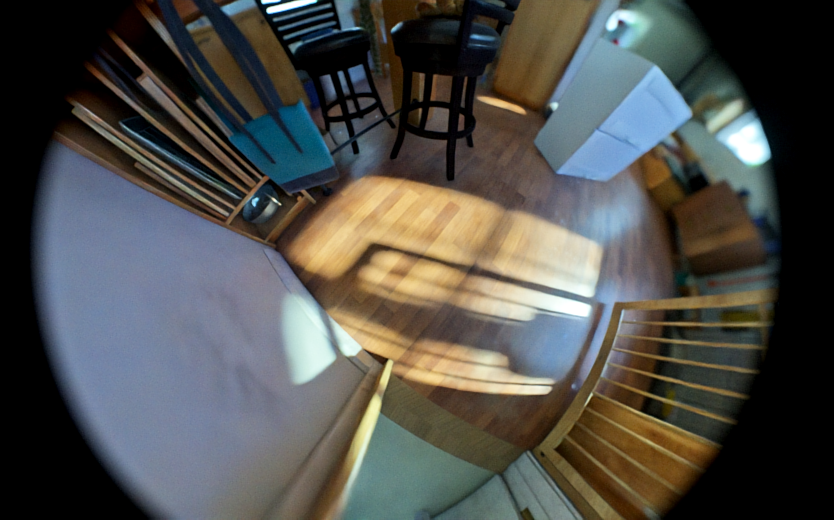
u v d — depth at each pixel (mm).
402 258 630
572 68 574
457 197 707
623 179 748
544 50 509
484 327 527
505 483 247
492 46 228
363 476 315
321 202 746
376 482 302
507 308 541
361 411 245
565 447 243
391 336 539
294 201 656
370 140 885
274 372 203
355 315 569
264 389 158
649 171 683
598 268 545
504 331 514
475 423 398
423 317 556
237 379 135
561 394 384
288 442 108
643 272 488
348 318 566
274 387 176
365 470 330
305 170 444
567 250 592
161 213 158
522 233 634
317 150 388
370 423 192
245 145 278
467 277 592
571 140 555
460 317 547
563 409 354
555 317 505
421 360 505
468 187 724
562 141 616
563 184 721
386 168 788
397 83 687
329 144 694
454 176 749
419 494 268
